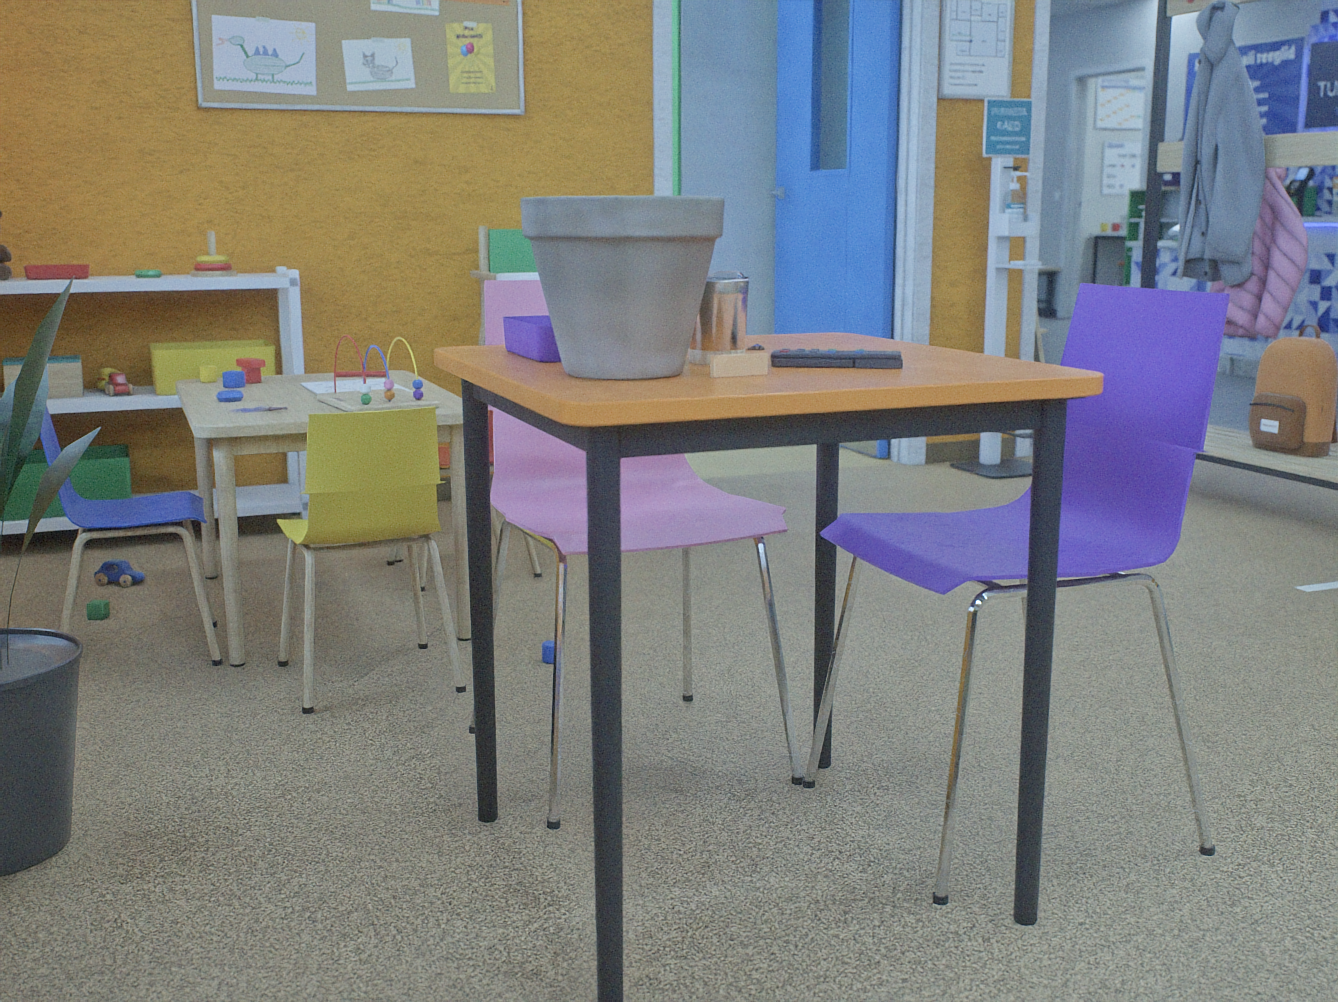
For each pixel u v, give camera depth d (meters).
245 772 2.421
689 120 6.044
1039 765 1.843
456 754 2.498
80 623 3.311
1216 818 2.223
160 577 3.729
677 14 5.941
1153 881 2.014
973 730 2.604
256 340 4.343
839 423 1.652
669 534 2.221
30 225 4.110
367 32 4.339
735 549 4.015
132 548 4.056
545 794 2.325
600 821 1.630
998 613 3.364
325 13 4.285
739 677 2.907
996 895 1.975
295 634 3.217
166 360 4.026
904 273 5.261
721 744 2.541
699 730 2.610
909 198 5.189
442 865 2.073
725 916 1.919
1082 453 2.254
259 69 4.244
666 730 2.610
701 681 2.883
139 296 4.253
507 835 2.172
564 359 1.718
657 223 1.606
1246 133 4.457
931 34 5.039
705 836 2.166
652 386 1.625
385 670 2.961
